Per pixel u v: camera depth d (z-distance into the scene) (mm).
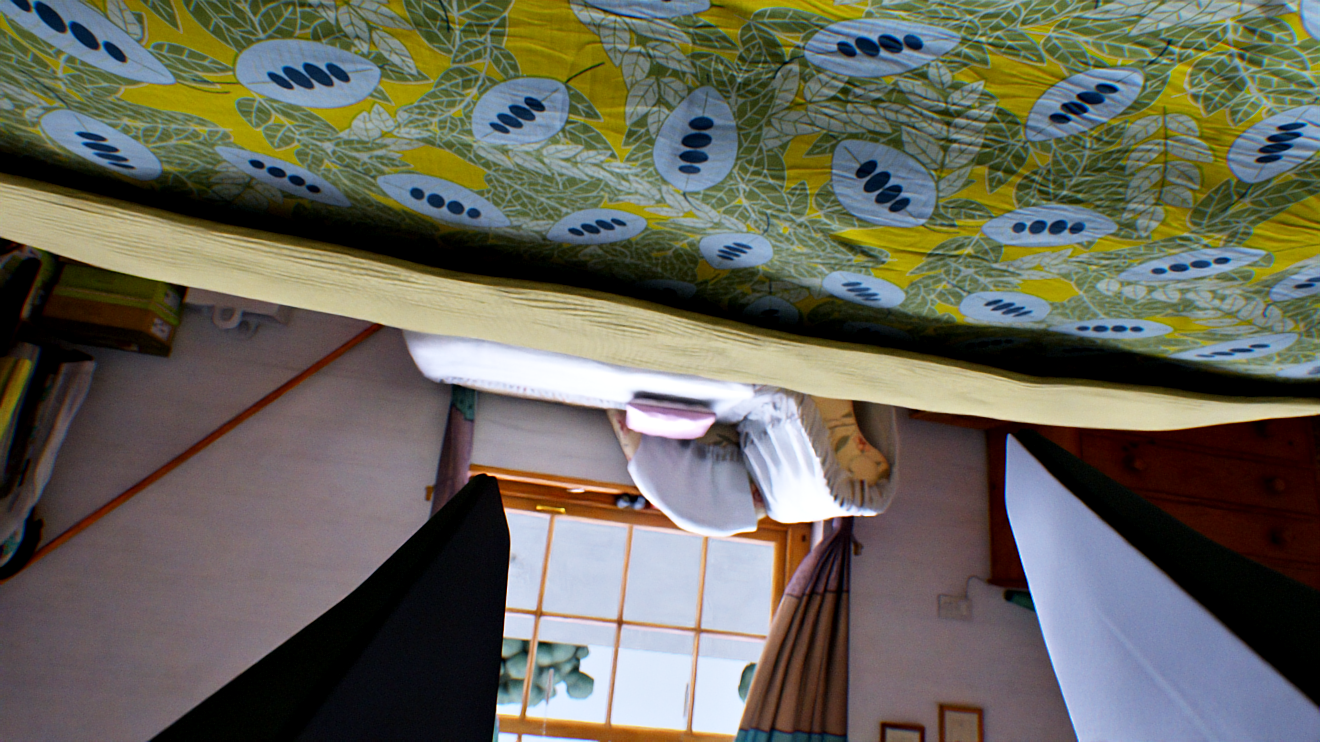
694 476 2488
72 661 2168
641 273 566
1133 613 64
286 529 2372
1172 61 291
